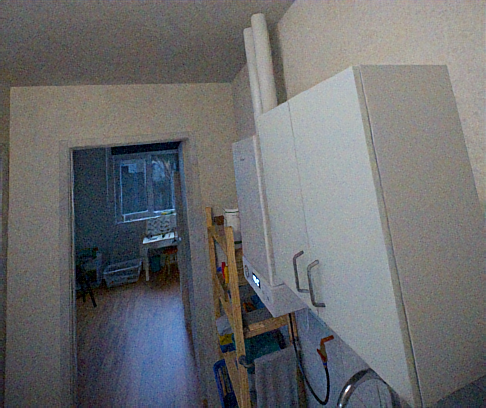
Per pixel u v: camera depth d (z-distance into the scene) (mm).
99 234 4706
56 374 1713
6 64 1554
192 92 2315
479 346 490
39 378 1685
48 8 1090
